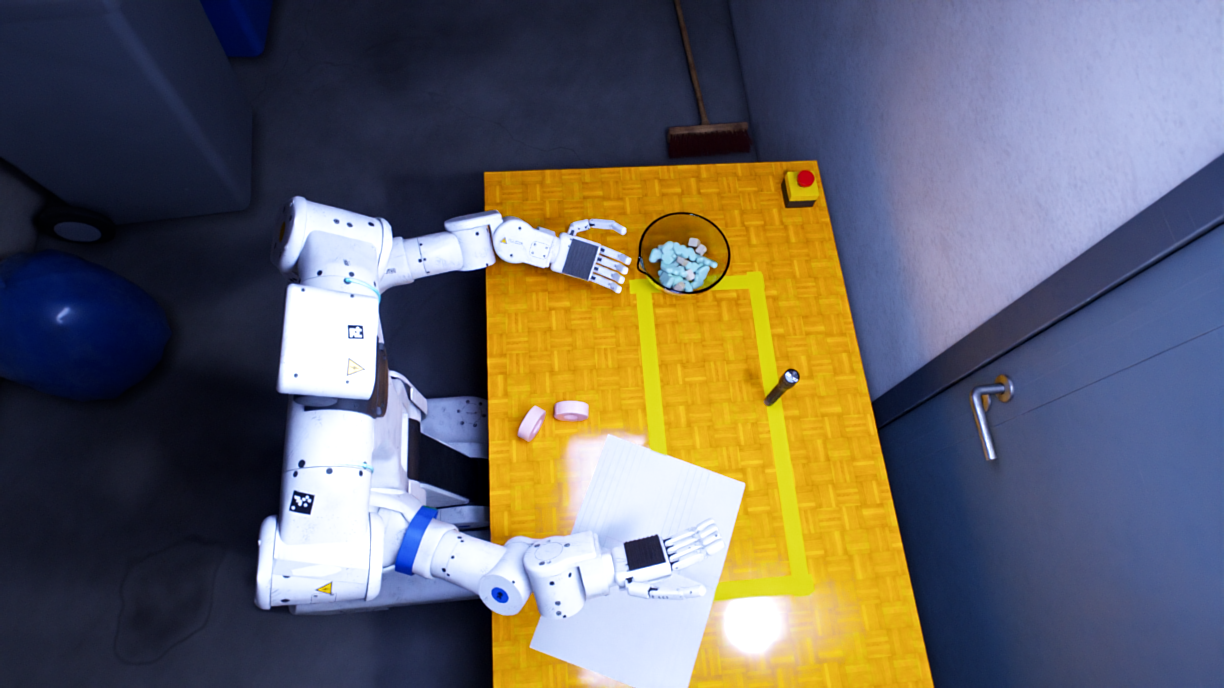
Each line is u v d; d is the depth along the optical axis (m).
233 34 2.517
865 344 1.791
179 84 1.882
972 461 1.349
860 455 1.434
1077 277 1.024
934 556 1.514
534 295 1.515
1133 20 0.911
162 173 2.121
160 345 2.148
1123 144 0.940
